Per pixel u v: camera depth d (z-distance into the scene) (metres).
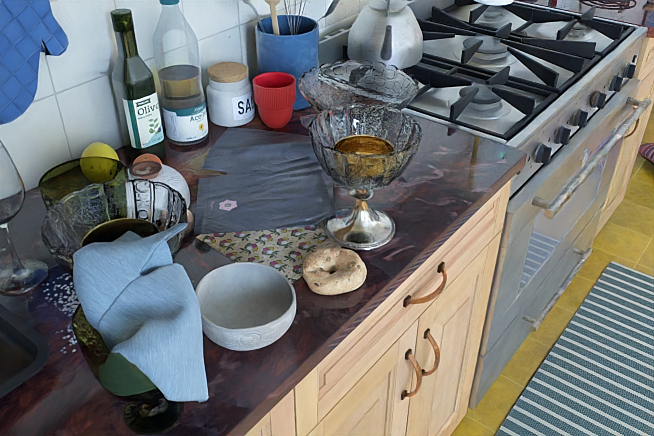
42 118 1.110
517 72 1.620
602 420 1.824
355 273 0.914
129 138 1.192
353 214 1.018
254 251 1.000
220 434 0.729
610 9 1.987
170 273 0.698
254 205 1.099
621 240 2.519
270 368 0.809
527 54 1.720
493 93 1.444
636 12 1.965
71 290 0.926
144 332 0.625
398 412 1.258
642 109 1.804
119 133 1.252
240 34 1.417
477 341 1.547
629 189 2.820
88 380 0.792
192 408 0.758
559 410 1.851
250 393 0.777
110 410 0.756
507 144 1.287
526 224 1.466
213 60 1.381
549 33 1.853
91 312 0.664
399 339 1.119
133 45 1.109
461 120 1.402
